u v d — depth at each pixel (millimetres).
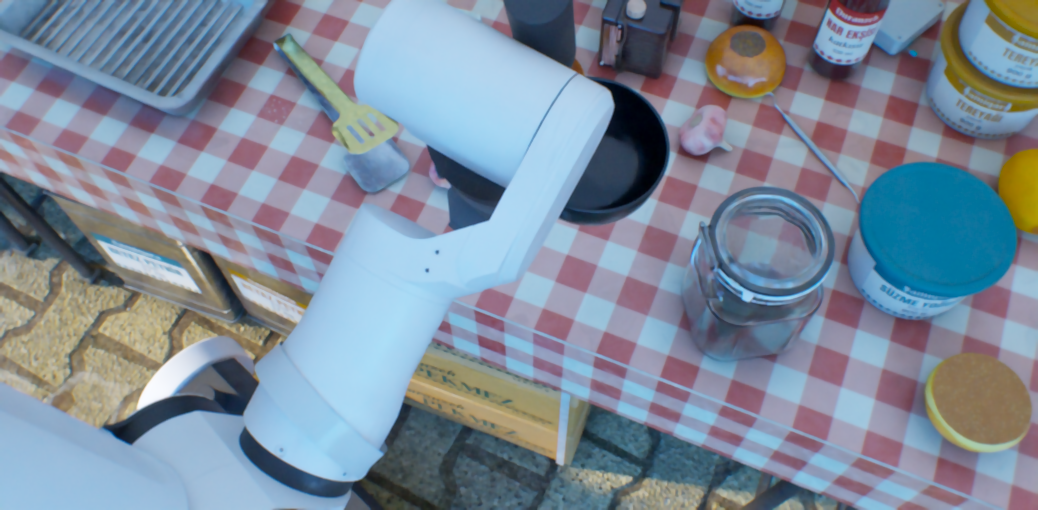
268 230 1002
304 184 1026
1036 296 939
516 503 1589
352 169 1029
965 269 858
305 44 1118
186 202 1032
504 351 1018
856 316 934
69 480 385
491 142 462
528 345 974
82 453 398
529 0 461
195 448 480
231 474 467
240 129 1063
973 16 941
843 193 1001
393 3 470
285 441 472
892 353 915
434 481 1611
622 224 991
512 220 455
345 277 474
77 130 1069
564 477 1608
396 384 486
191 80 1041
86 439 413
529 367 1028
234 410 1459
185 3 1133
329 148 1047
